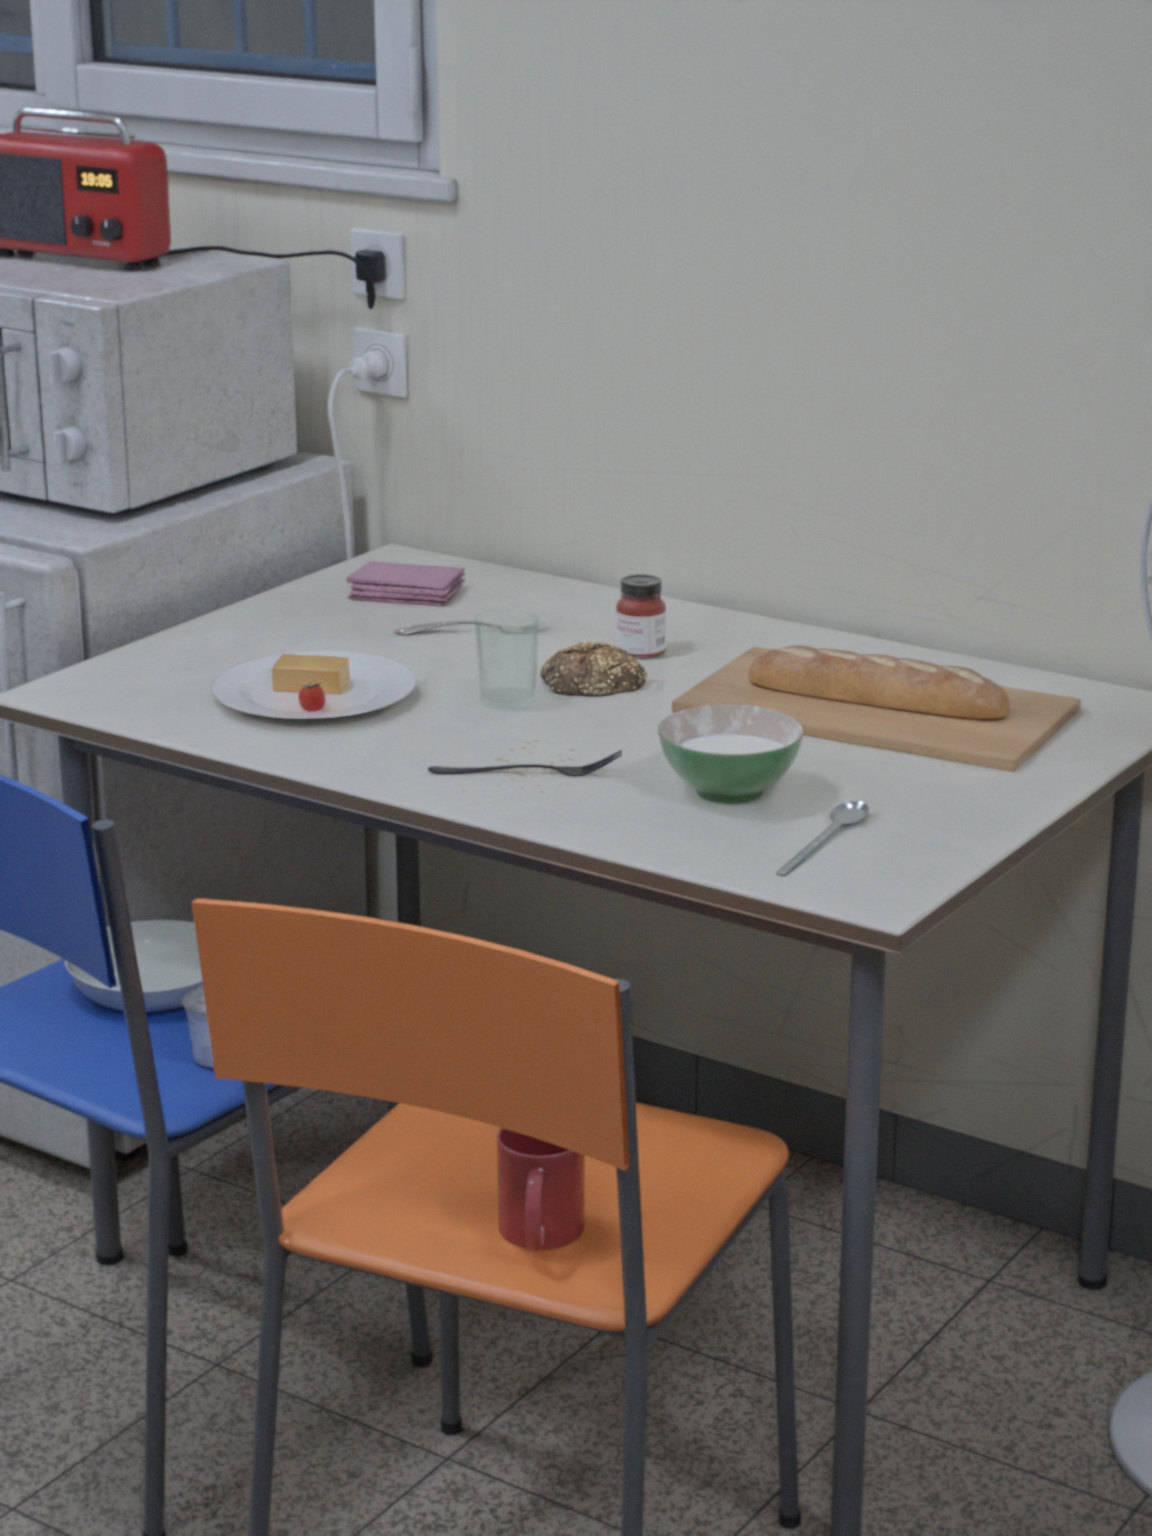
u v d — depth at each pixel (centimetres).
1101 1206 327.7
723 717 287.8
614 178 334.4
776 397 330.8
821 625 336.9
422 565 349.9
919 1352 319.3
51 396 336.8
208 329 344.5
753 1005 360.6
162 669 320.3
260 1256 339.7
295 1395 311.6
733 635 331.4
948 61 305.3
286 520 357.8
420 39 346.6
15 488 345.2
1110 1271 335.7
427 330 357.4
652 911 365.4
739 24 318.5
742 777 275.5
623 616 321.7
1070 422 310.1
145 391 337.1
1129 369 304.1
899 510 325.9
